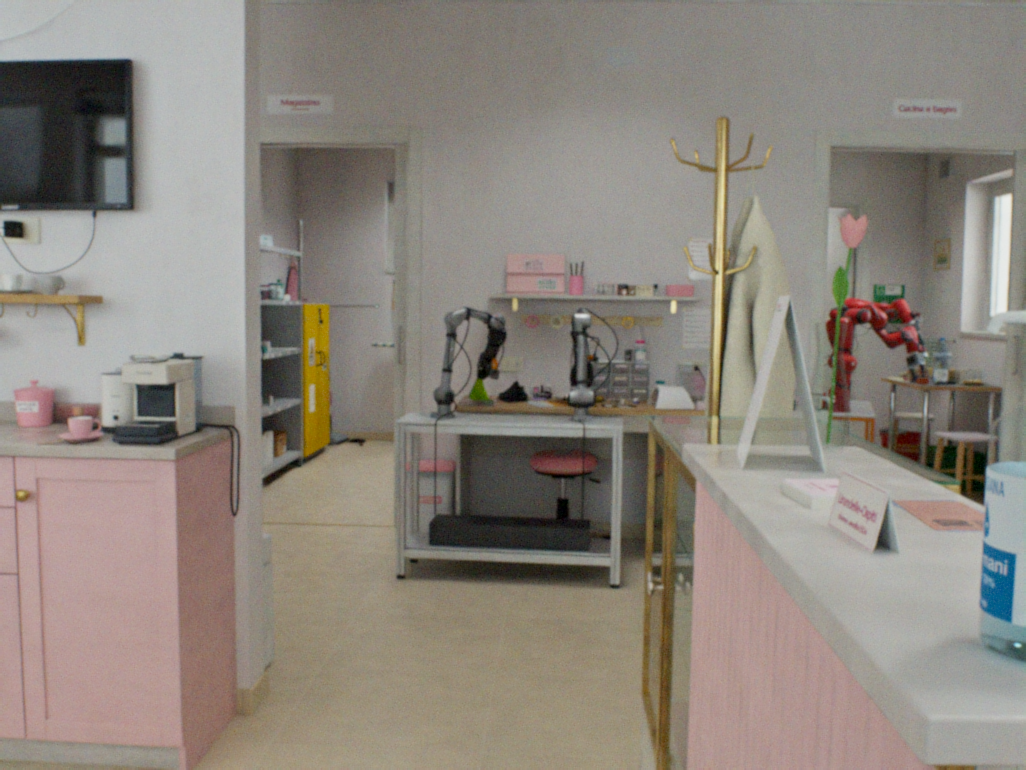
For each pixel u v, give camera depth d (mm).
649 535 2200
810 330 5118
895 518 881
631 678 3258
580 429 4264
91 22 2789
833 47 5010
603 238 5143
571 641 3616
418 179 5151
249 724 2853
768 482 1059
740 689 993
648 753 2071
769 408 2426
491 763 2635
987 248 7135
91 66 2739
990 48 4972
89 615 2481
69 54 2799
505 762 2642
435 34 5099
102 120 2750
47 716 2509
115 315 2854
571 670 3326
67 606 2482
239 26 2770
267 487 6551
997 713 451
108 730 2496
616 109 5086
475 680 3226
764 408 2423
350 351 8846
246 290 2843
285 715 2922
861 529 781
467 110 5122
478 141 5133
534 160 5127
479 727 2862
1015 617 511
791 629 792
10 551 2470
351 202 8739
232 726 2837
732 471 1129
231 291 2832
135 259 2838
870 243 7958
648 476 2190
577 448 5183
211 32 2775
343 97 5147
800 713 759
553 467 4758
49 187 2772
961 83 4993
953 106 5001
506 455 5203
